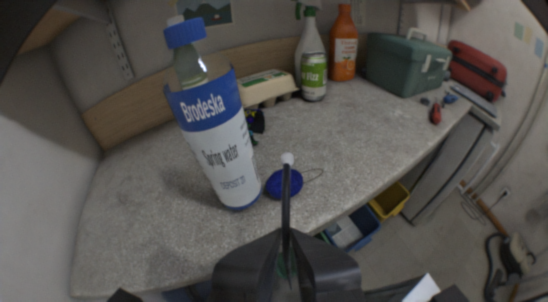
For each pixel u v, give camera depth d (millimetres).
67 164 235
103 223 225
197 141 142
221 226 221
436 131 305
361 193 231
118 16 235
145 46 318
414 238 864
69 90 257
